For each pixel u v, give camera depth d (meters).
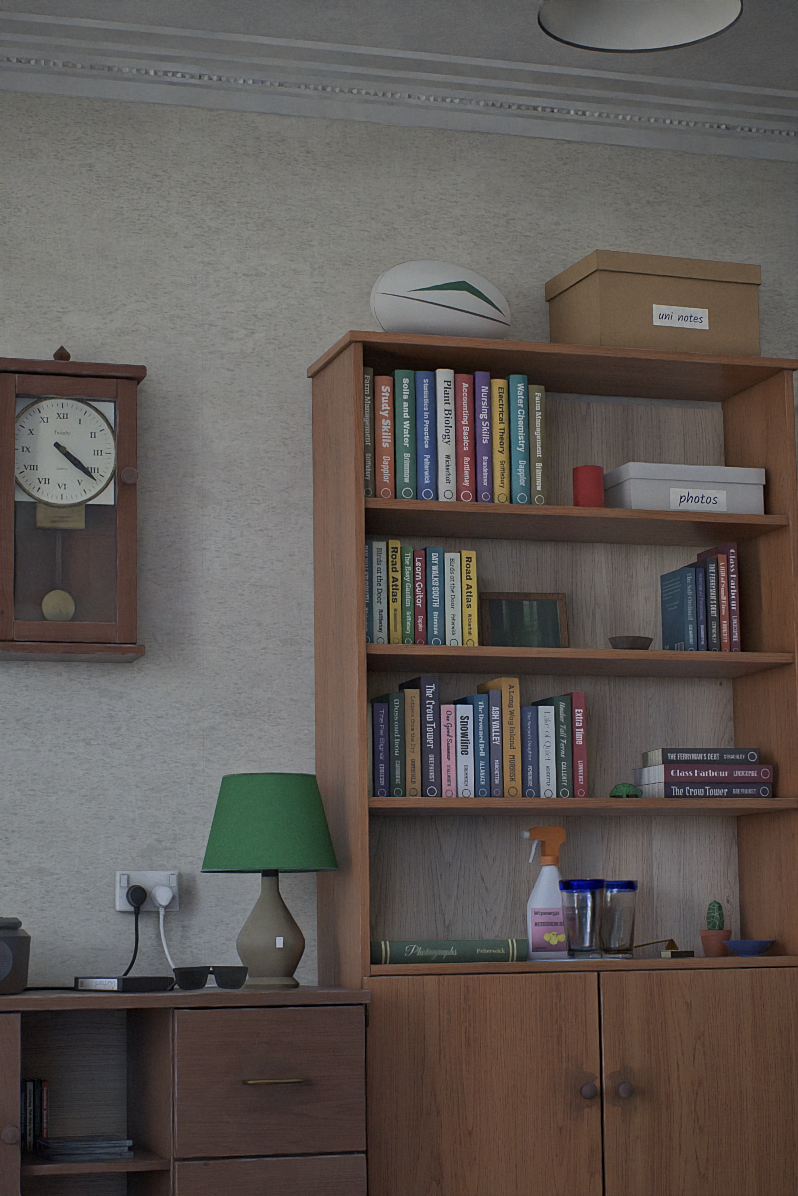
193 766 4.478
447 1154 4.179
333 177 4.725
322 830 4.239
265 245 4.662
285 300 4.659
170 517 4.530
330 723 4.432
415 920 4.539
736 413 4.820
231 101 4.673
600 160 4.907
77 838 4.394
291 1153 3.980
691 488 4.600
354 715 4.278
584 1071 4.276
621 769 4.708
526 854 4.624
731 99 4.893
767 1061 4.385
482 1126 4.205
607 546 4.765
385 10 4.430
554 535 4.659
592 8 3.585
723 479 4.620
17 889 4.348
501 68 4.702
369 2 4.390
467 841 4.592
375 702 4.454
